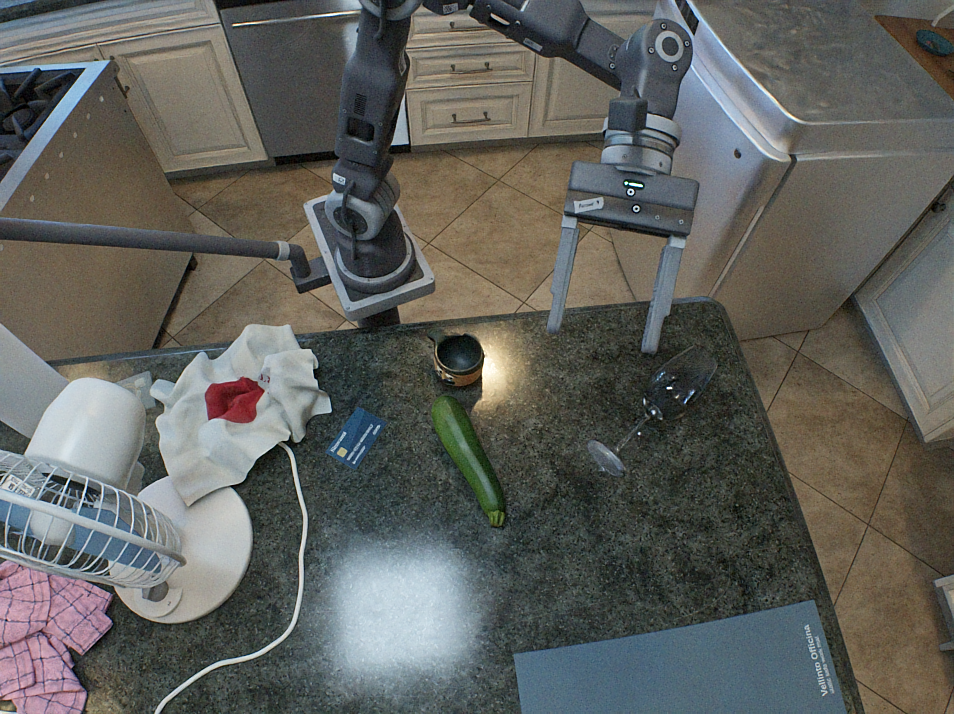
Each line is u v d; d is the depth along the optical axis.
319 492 0.793
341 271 0.869
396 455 0.822
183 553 0.710
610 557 0.750
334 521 0.773
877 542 1.625
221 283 2.114
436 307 2.060
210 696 0.655
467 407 0.861
